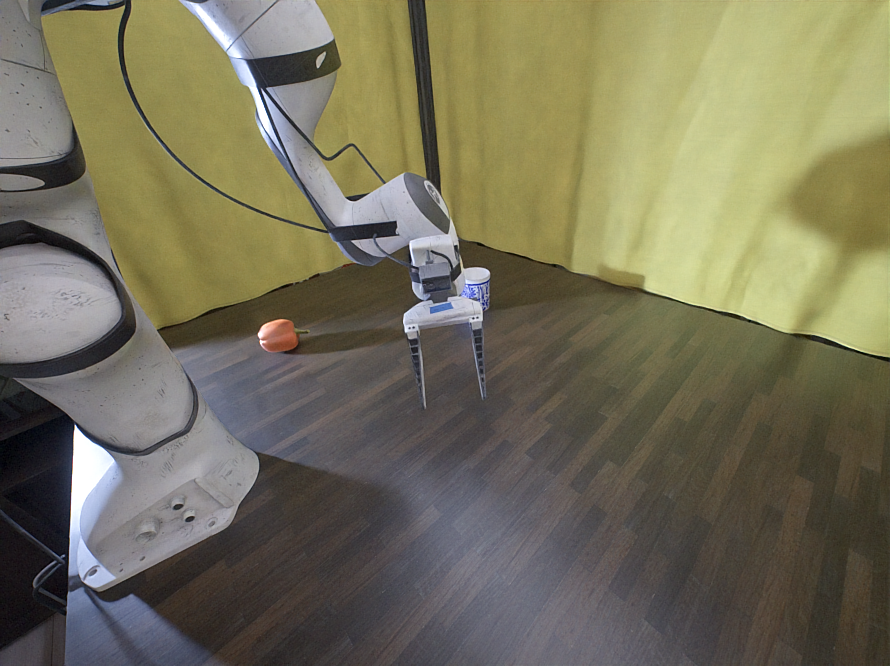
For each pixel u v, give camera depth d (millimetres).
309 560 434
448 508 478
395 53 1115
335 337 864
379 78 1101
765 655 335
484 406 634
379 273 1188
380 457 556
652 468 508
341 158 1109
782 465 499
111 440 389
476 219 1343
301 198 1090
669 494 474
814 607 363
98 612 401
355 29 1016
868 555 399
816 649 336
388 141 1198
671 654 340
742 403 600
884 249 623
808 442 527
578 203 987
